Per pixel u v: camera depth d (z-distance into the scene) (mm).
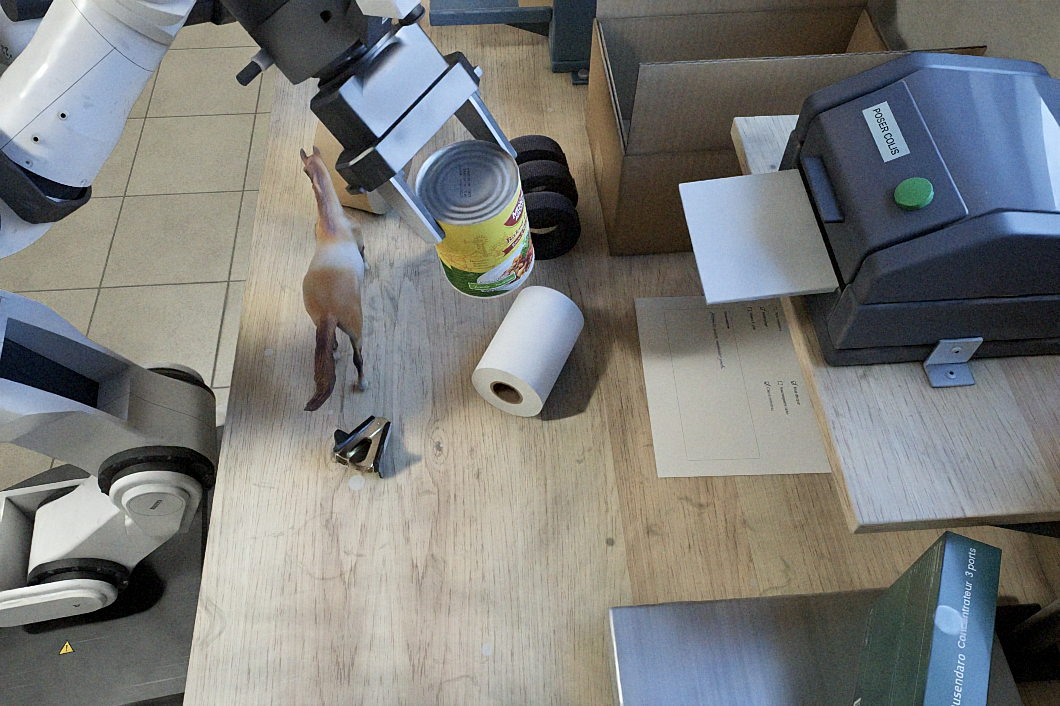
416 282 926
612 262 944
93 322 1985
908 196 533
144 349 1943
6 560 1344
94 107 526
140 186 2233
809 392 609
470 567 747
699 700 641
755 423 829
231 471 798
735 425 828
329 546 757
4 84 517
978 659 512
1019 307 559
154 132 2349
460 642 711
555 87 1110
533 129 1065
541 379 789
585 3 1043
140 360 1926
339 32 526
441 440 818
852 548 759
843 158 575
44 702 1354
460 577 742
